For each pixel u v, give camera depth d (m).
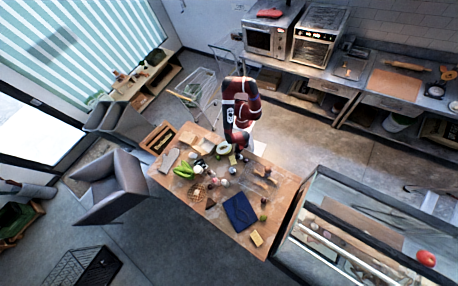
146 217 2.451
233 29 2.878
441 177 2.066
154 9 3.196
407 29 1.716
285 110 2.872
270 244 1.300
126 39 2.986
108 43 2.791
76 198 2.784
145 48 3.325
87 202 2.718
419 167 2.154
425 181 2.075
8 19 1.918
